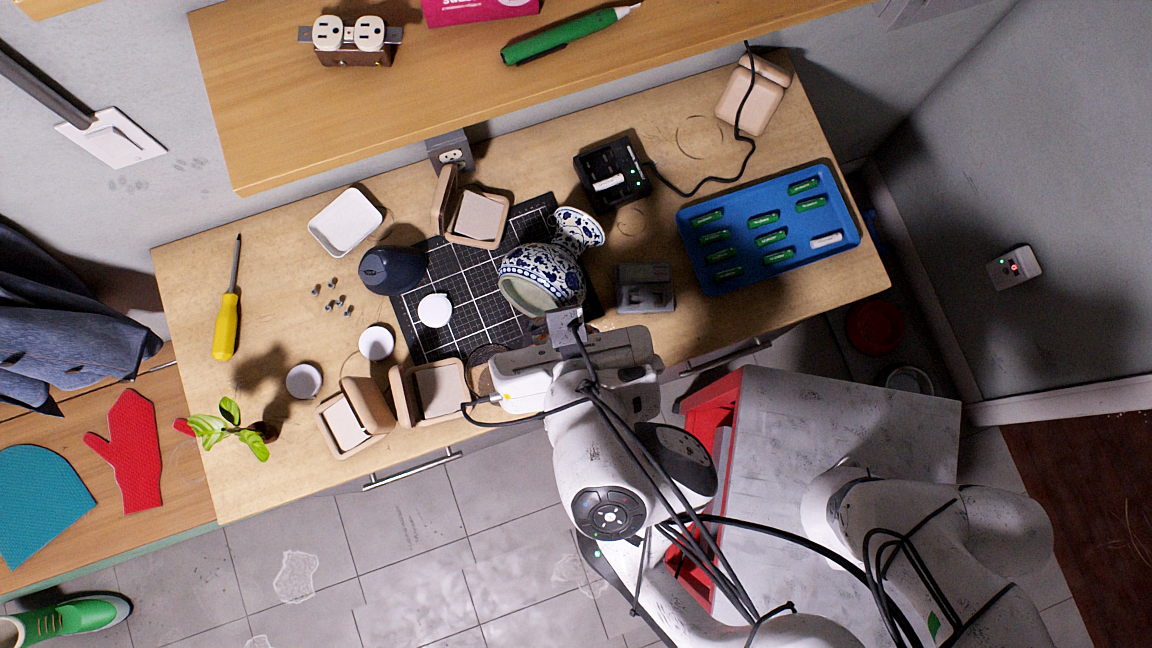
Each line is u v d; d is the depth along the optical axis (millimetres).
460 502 1924
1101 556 1948
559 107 1152
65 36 665
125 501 1451
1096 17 1227
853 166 2085
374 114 676
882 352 2013
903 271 2092
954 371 2007
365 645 1846
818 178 1171
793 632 621
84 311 1041
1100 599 1925
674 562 1701
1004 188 1593
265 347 1089
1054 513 1968
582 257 1133
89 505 1446
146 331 1131
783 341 2039
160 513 1455
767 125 1188
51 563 1428
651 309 1108
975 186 1685
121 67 730
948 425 1231
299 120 672
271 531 1894
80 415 1488
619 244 1139
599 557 758
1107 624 1913
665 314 1119
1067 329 1548
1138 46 1170
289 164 664
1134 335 1377
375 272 1064
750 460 1209
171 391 1504
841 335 2046
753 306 1126
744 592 609
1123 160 1273
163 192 980
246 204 1094
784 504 1197
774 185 1162
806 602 1167
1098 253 1398
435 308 1093
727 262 1138
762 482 1203
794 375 1240
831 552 732
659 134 1178
